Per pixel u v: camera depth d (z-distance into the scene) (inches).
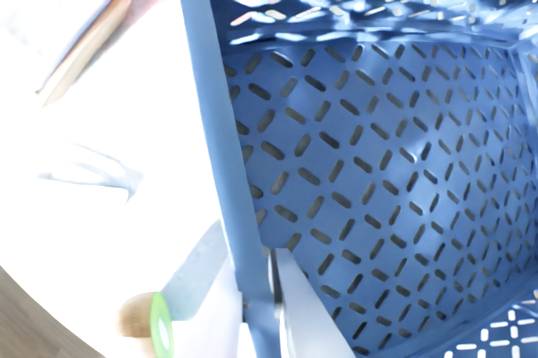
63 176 7.48
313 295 2.97
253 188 8.08
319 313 2.64
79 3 6.57
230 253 3.02
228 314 2.62
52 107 7.49
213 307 2.72
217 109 2.99
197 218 7.95
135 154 7.77
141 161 7.79
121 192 7.62
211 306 2.74
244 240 3.03
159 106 7.81
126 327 5.90
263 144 8.09
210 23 2.97
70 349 41.05
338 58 8.27
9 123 7.33
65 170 7.48
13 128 7.35
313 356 2.05
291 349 2.22
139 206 7.80
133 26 7.69
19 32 6.47
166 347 6.70
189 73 7.88
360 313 8.43
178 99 7.86
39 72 5.60
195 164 7.93
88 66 7.58
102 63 7.62
